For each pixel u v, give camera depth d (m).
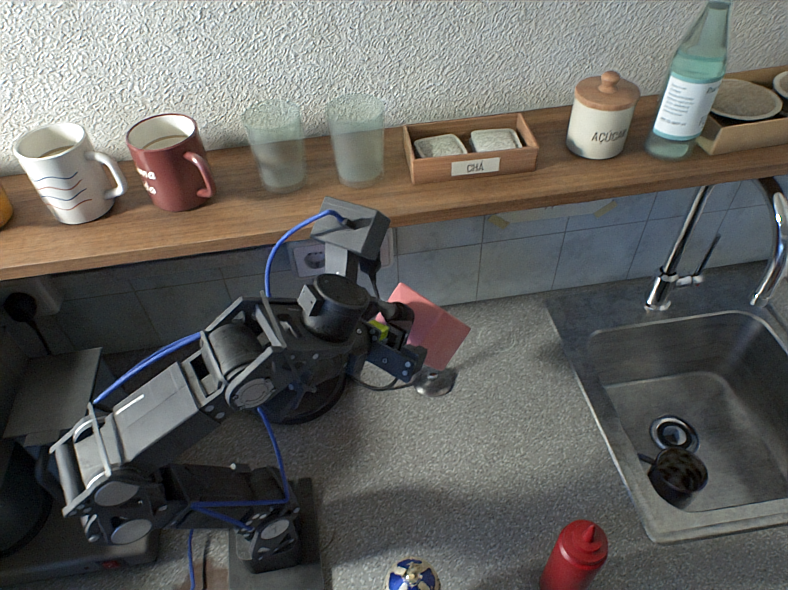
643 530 0.836
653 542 0.824
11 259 0.692
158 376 0.561
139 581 0.827
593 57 0.813
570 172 0.746
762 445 1.095
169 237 0.703
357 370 0.637
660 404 1.165
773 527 0.828
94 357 0.765
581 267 1.115
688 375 1.206
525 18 0.760
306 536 0.847
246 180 0.773
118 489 0.528
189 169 0.698
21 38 0.693
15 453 0.888
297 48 0.747
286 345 0.536
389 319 0.743
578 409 0.973
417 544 0.840
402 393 1.013
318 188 0.753
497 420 0.968
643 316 1.095
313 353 0.545
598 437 0.937
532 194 0.720
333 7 0.717
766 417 1.089
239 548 0.784
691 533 0.826
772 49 0.843
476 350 1.066
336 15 0.724
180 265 0.963
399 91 0.810
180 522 0.634
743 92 0.761
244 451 0.955
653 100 0.850
